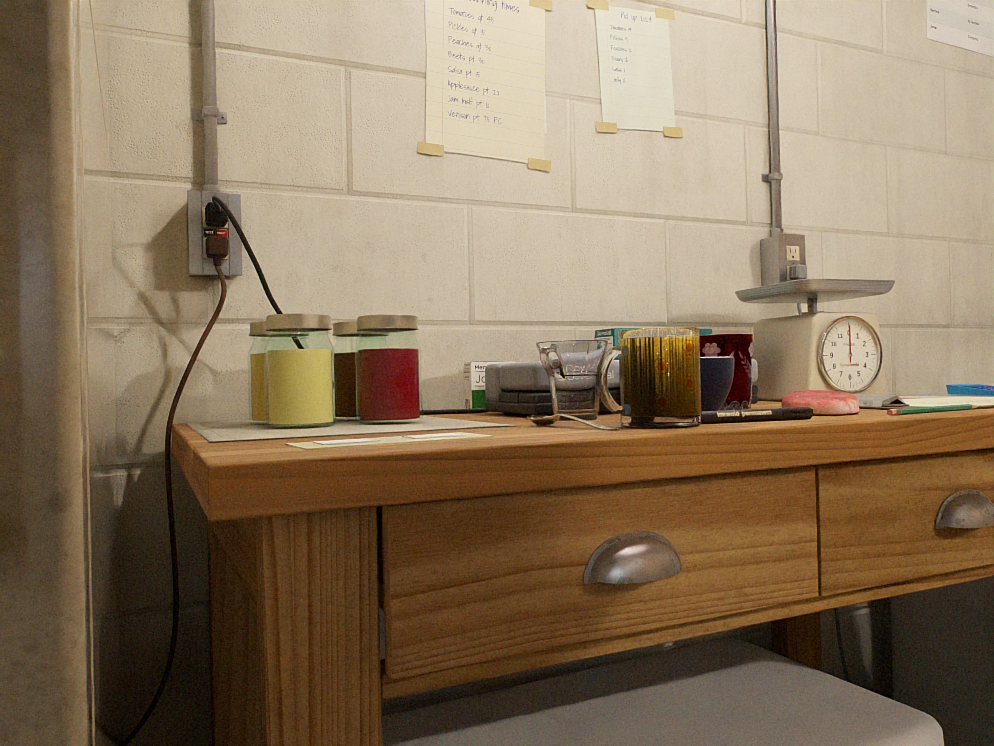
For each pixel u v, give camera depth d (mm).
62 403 389
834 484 795
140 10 1079
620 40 1411
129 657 1061
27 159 384
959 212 1801
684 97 1473
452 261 1269
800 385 1258
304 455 567
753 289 1337
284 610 583
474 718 1035
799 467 775
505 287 1308
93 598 462
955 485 873
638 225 1423
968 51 1824
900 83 1724
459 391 1271
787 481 768
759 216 1545
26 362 382
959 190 1802
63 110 392
